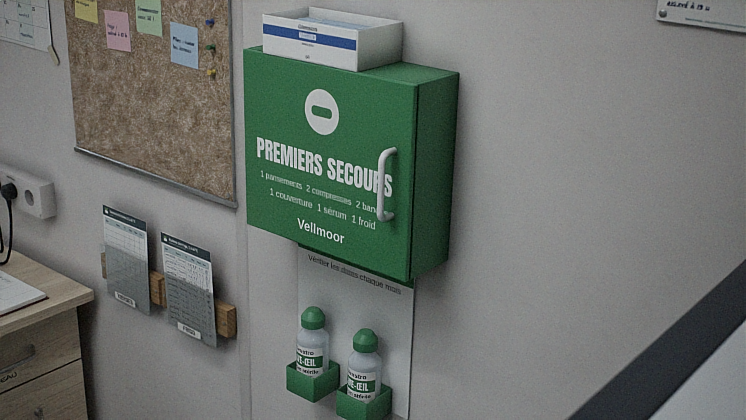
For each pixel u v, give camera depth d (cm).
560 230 132.7
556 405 141.3
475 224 142.0
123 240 199.4
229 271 183.7
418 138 132.5
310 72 140.3
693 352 81.8
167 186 189.2
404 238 137.1
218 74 168.7
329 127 140.8
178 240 184.9
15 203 223.3
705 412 73.0
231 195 175.4
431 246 142.4
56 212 219.5
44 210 216.8
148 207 195.4
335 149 141.2
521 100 131.1
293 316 174.9
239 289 182.7
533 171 132.9
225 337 190.3
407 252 137.7
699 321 87.3
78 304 212.4
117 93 189.9
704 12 111.0
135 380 217.3
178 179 184.5
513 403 146.6
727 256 117.9
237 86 167.5
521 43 128.7
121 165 195.1
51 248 225.9
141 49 181.1
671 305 124.7
